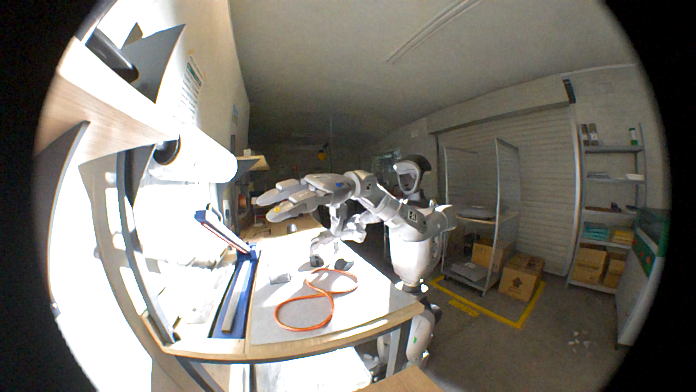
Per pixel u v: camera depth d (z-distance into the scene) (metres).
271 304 0.430
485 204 1.739
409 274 0.623
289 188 0.296
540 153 1.469
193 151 0.290
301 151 5.770
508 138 1.900
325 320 0.370
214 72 0.649
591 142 0.734
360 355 0.960
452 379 0.603
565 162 1.132
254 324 0.336
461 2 0.633
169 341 0.176
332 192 0.285
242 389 0.422
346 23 1.075
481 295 1.353
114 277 0.114
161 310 0.194
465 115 2.304
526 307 0.961
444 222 0.460
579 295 0.628
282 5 0.777
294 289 0.524
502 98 1.659
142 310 0.163
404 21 1.015
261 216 1.847
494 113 1.838
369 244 3.461
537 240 1.526
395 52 1.447
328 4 0.841
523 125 1.638
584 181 0.774
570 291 0.771
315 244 0.691
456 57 1.399
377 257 2.806
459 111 2.393
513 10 0.484
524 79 1.351
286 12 0.862
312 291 0.515
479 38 0.995
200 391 0.183
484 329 0.947
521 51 0.907
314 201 0.270
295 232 1.264
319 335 0.328
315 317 0.391
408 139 4.094
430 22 0.947
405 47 1.321
